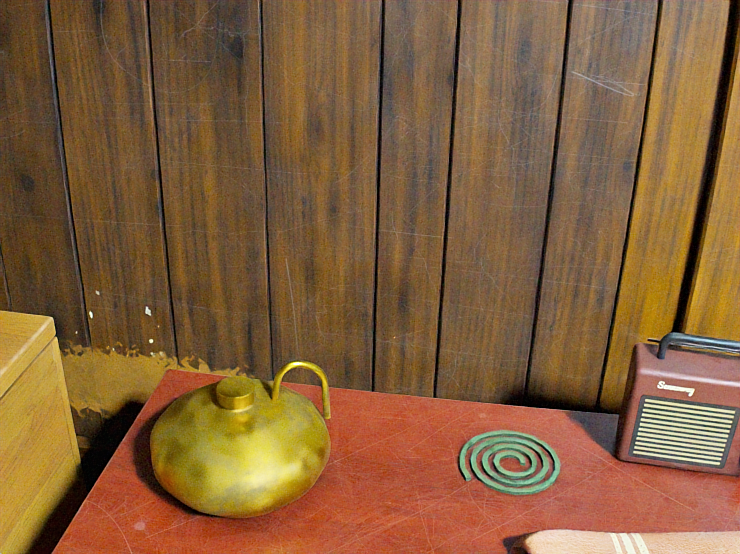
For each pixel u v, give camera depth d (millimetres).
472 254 1136
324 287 1190
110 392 1332
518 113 1042
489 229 1116
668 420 907
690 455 919
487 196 1096
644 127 1027
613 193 1068
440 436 989
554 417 1026
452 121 1068
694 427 903
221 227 1172
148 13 1059
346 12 1016
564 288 1137
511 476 921
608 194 1070
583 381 1197
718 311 1094
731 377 876
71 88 1110
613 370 1182
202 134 1114
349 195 1123
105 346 1293
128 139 1132
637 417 915
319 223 1147
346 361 1239
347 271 1173
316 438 870
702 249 1060
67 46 1084
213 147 1120
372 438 983
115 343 1287
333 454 954
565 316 1156
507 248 1125
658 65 987
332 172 1112
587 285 1130
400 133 1075
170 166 1142
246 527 843
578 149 1050
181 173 1144
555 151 1066
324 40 1035
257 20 1036
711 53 970
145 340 1276
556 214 1092
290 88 1069
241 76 1071
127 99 1106
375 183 1111
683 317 1117
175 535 827
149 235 1193
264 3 1025
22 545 1033
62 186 1178
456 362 1214
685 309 1110
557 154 1057
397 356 1222
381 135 1080
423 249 1142
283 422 856
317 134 1091
